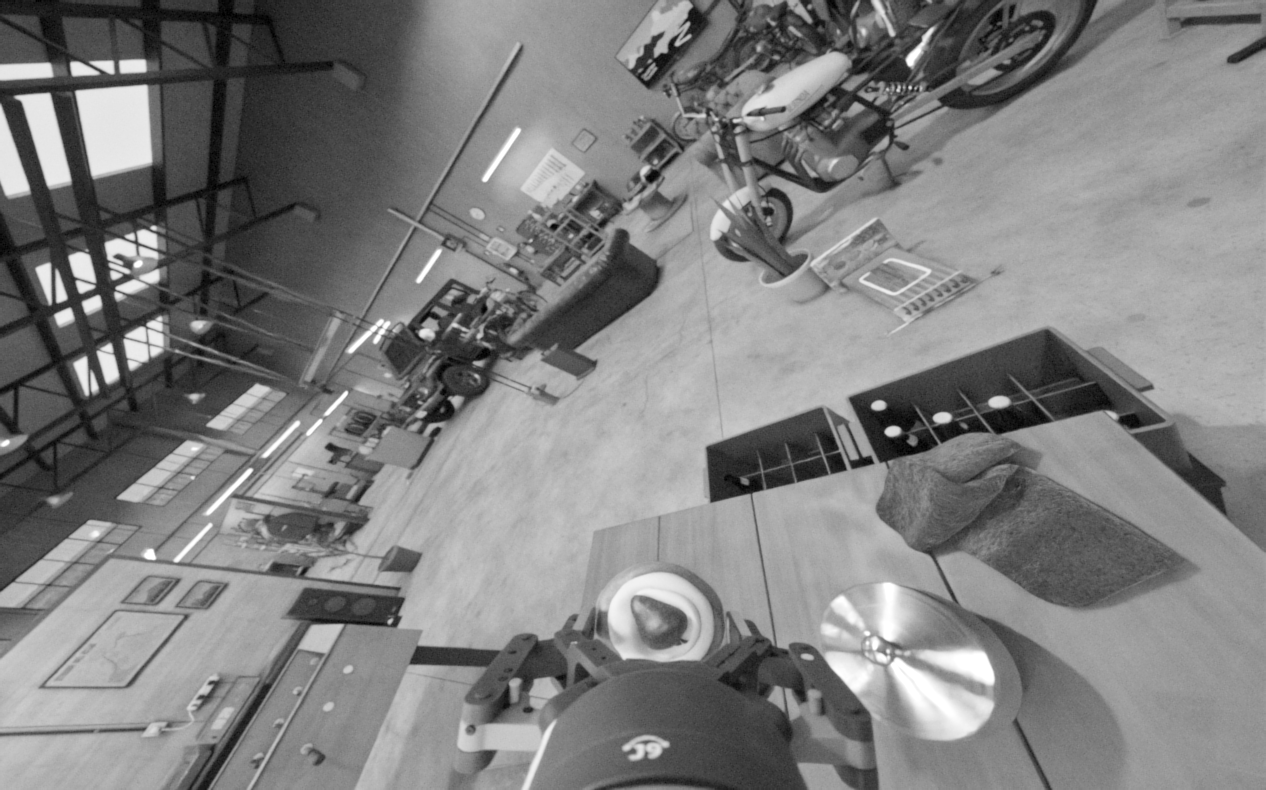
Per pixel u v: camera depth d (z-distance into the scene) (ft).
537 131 25.870
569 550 7.907
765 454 4.131
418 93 24.379
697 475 6.586
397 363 26.464
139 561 10.504
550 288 30.999
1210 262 3.540
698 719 0.322
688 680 0.380
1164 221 3.986
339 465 38.929
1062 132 5.513
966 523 1.023
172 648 10.044
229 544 29.165
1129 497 0.903
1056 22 5.911
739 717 0.343
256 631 11.083
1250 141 3.874
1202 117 4.323
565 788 0.271
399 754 7.851
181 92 21.330
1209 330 3.283
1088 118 5.349
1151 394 3.300
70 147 14.094
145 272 20.264
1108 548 0.849
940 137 7.396
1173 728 0.702
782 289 7.026
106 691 9.136
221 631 10.694
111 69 18.007
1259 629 0.701
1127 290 3.858
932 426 3.008
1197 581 0.774
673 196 19.201
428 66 23.213
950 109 7.701
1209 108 4.327
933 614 0.823
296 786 4.723
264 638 11.101
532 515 9.963
